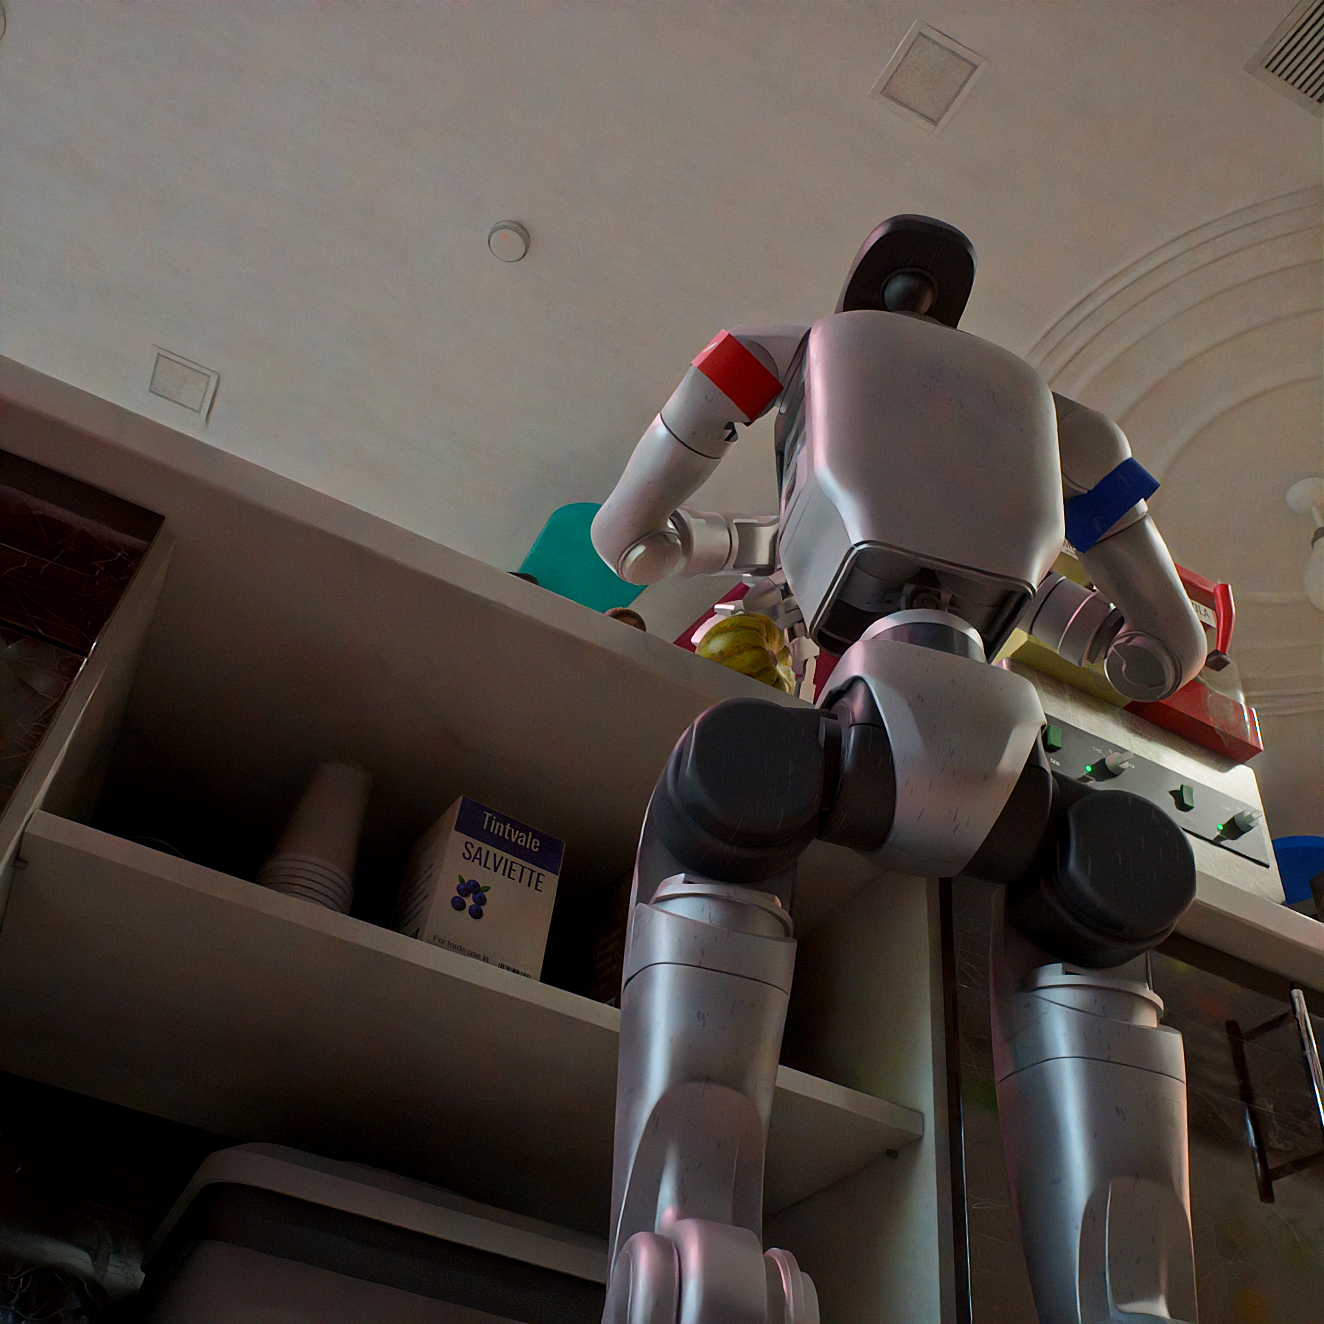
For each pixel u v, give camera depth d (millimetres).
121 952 925
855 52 2958
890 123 3068
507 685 1073
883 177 3168
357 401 3867
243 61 3143
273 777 1211
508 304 3558
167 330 3758
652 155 3196
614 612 1078
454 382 3774
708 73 3032
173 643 1084
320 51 3102
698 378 1044
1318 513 3635
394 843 1270
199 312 3699
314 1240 813
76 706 869
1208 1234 1021
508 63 3070
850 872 1214
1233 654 4205
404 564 986
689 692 1052
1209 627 1869
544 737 1118
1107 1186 671
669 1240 572
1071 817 772
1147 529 1066
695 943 693
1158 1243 667
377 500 4152
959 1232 930
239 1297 786
